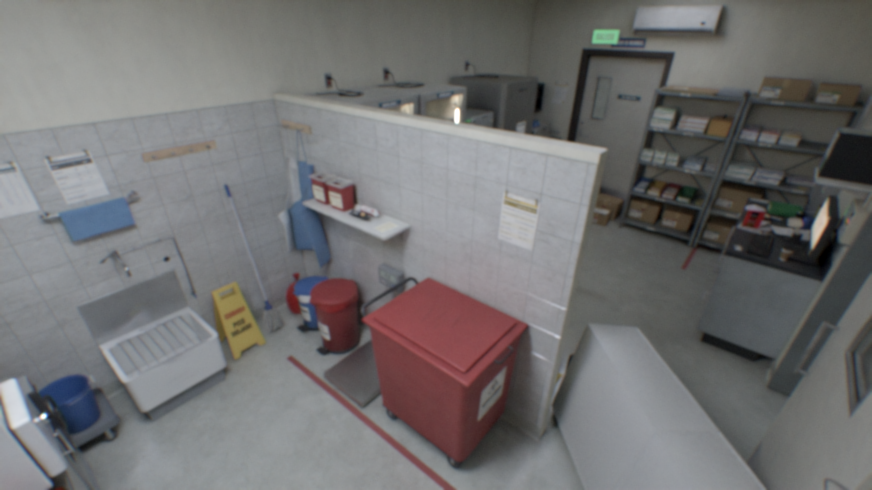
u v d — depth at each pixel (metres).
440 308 2.441
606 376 2.263
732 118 4.556
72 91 2.299
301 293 3.423
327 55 3.444
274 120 3.265
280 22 3.056
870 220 2.381
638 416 1.972
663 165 4.927
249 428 2.758
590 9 5.198
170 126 2.721
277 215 3.571
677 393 2.089
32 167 2.270
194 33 2.658
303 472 2.490
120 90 2.461
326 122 2.877
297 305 3.760
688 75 4.802
